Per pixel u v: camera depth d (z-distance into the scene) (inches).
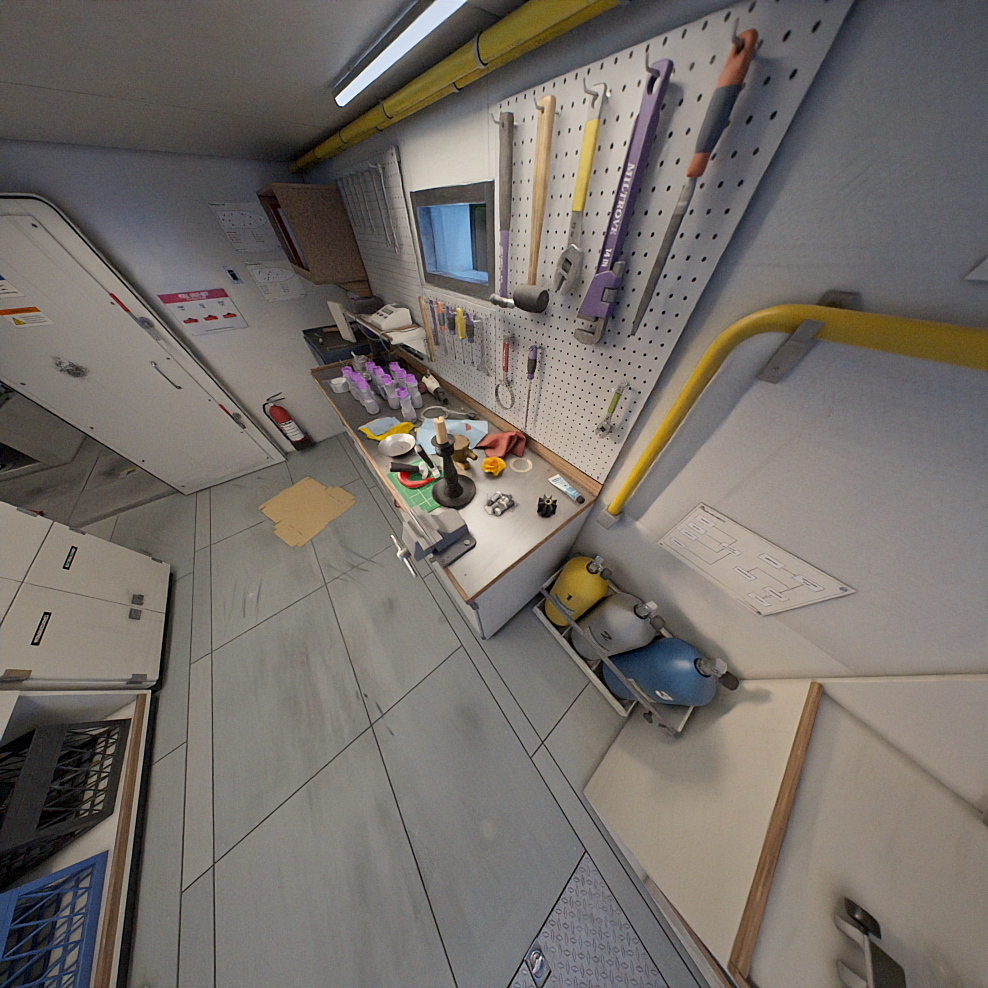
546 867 33.79
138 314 54.61
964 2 8.28
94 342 53.33
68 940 28.72
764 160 12.08
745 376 16.77
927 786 18.65
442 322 39.58
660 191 15.24
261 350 73.55
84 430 60.03
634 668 34.94
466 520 30.72
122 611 46.22
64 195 45.43
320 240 50.25
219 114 31.96
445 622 54.43
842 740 20.31
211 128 36.73
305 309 74.18
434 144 26.89
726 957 14.45
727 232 14.01
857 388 13.56
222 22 17.21
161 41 18.97
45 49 19.72
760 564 21.68
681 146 13.81
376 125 29.71
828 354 13.75
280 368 78.65
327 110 31.08
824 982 13.90
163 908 31.94
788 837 17.16
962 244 9.99
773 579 21.45
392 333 46.81
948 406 11.83
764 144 11.88
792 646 23.12
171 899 32.36
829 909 15.37
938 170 9.70
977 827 17.39
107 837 33.57
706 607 28.63
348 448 96.20
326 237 50.51
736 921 15.22
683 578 29.19
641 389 21.83
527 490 34.05
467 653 50.64
